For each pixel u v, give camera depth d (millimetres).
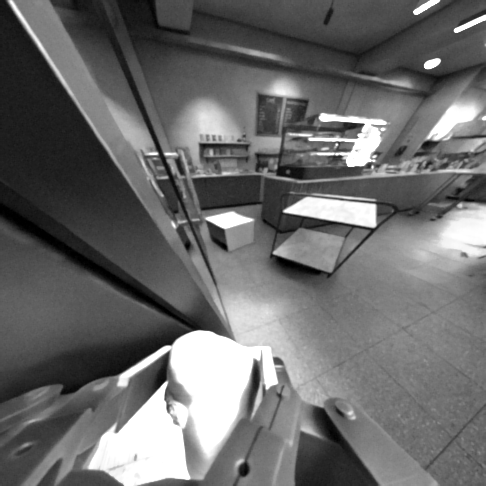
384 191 2247
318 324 1009
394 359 829
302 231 1869
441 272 1447
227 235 1572
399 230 2290
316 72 2466
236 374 72
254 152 3165
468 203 3558
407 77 3053
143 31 1645
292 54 2267
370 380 752
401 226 2421
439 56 2587
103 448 149
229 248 1753
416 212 2943
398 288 1277
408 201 2770
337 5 1699
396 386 731
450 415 647
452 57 2617
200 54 1986
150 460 141
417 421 633
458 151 5587
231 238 1649
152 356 79
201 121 2502
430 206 2579
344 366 804
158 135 2090
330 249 1493
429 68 2934
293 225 2127
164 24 1648
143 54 1844
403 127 3948
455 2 1668
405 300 1169
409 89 3131
